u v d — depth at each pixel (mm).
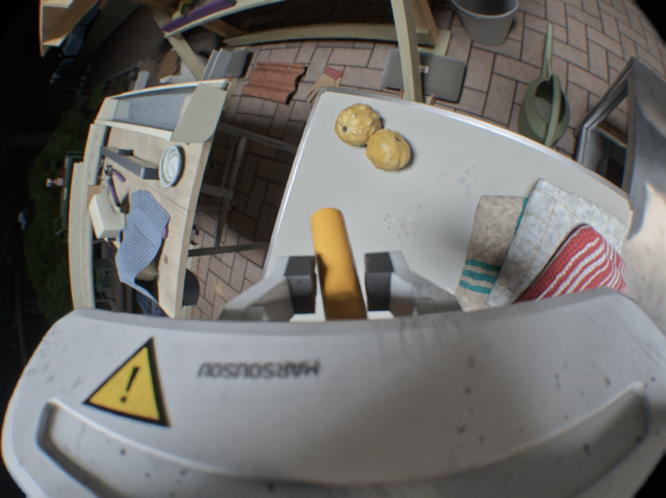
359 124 377
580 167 273
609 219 226
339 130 391
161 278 618
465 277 355
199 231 1782
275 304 91
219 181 1647
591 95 629
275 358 53
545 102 756
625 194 231
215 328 61
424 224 406
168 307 612
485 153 349
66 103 6747
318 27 1014
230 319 74
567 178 288
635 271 276
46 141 3495
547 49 570
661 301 228
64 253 3130
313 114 483
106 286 3174
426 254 408
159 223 575
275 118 1397
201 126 449
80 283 1285
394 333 57
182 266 576
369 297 99
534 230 272
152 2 784
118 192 776
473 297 340
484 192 357
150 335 57
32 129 7514
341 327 60
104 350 51
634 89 216
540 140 684
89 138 1052
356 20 1112
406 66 723
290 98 1342
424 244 408
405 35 616
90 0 475
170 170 551
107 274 3106
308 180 499
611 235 229
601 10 403
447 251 392
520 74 790
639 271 270
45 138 3431
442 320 59
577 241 224
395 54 930
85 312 64
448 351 50
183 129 420
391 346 54
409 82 777
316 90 1239
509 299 300
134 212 675
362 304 101
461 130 363
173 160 543
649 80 171
